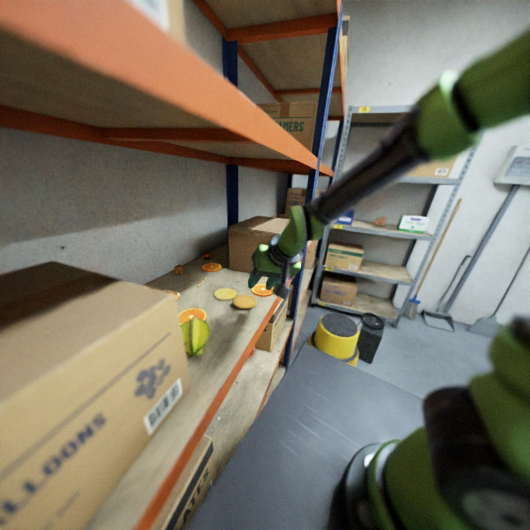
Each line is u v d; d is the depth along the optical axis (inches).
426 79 64.16
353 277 93.00
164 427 11.93
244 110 9.83
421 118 6.12
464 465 6.10
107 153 19.87
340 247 80.47
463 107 5.59
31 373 6.16
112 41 4.39
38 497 6.47
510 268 76.27
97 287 10.74
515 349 5.34
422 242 82.49
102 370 7.69
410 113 6.13
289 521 11.01
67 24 3.71
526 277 75.75
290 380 18.74
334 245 82.46
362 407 16.92
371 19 62.97
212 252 38.98
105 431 8.29
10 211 14.80
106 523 8.59
